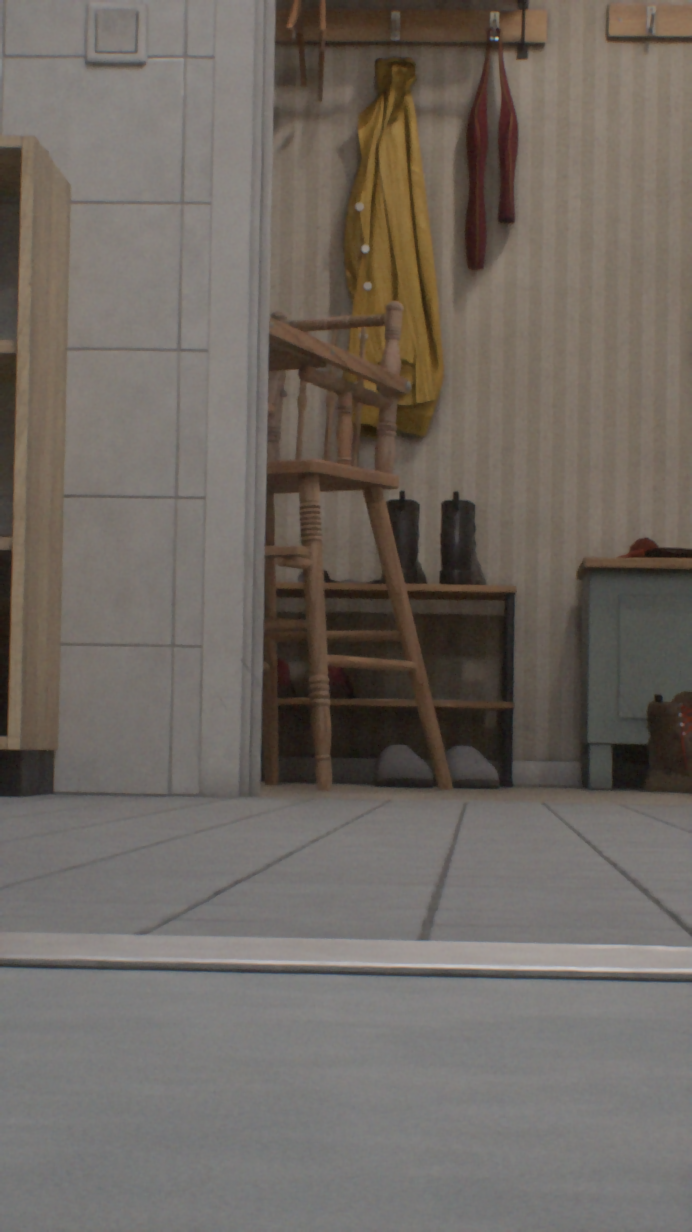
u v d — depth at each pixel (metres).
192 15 3.703
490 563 5.655
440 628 5.653
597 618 5.238
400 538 5.360
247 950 0.893
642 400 5.656
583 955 0.897
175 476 3.675
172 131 3.697
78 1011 0.720
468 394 5.675
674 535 5.638
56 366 3.599
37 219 3.431
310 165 5.716
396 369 4.812
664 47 5.691
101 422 3.681
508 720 5.315
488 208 5.692
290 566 4.488
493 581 5.652
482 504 5.662
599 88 5.693
